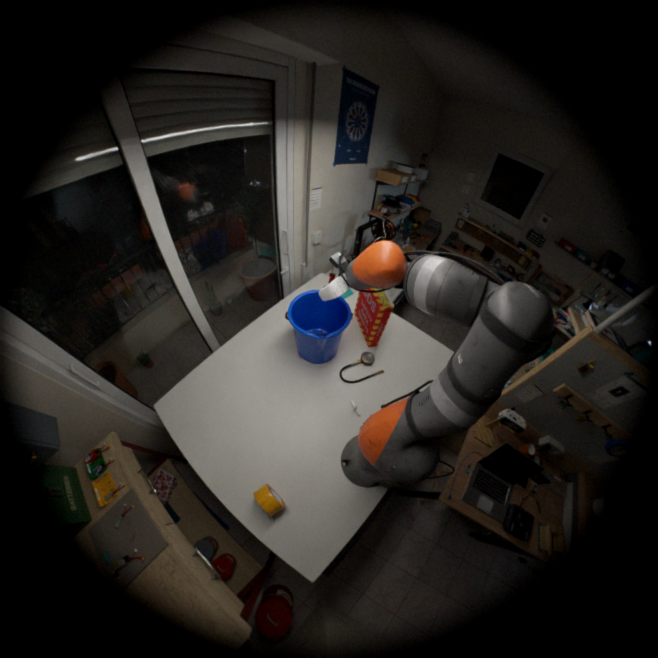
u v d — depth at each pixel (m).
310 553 0.521
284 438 0.815
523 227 1.871
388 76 0.806
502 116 1.260
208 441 0.759
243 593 0.648
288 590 0.806
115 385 0.717
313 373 1.019
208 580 0.443
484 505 0.695
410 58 0.791
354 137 1.019
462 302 0.368
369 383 1.005
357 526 0.598
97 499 0.465
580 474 0.649
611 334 0.441
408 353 1.128
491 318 0.250
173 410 0.814
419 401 0.416
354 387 0.988
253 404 0.894
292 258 1.333
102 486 0.521
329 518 0.617
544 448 0.740
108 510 0.465
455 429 0.343
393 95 0.957
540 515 0.616
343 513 0.632
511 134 1.323
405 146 1.519
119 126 0.288
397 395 0.972
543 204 1.534
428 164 2.212
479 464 0.840
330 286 0.675
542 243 1.711
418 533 1.105
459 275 0.362
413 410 0.413
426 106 1.316
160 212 0.546
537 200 1.574
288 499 0.655
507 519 0.619
